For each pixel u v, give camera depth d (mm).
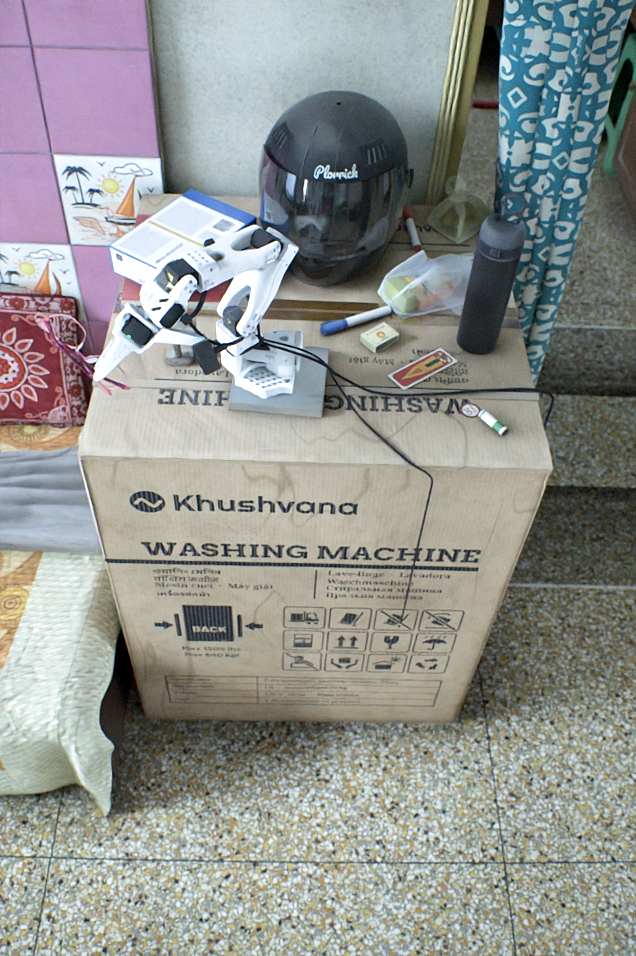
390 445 1228
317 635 1585
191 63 1471
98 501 1274
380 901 1642
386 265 1519
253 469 1223
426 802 1773
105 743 1528
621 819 1771
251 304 1161
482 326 1330
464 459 1226
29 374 1850
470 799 1782
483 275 1264
